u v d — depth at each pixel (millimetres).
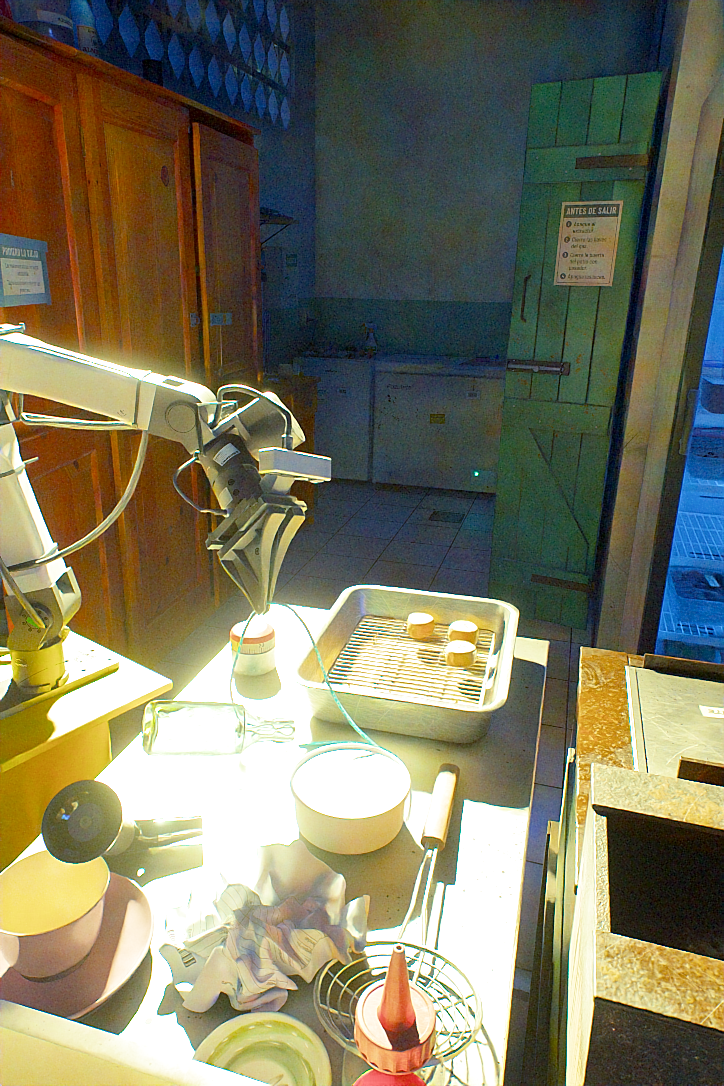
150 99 2459
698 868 615
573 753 1045
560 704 2730
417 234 5404
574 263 2862
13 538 932
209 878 717
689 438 1840
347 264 5599
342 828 725
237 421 884
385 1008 430
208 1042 545
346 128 5324
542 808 2203
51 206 1994
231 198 2963
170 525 2812
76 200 2110
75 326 2161
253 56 4416
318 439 5390
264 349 4727
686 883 600
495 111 5047
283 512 848
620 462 2629
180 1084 442
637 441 2561
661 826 637
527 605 3332
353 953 643
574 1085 534
